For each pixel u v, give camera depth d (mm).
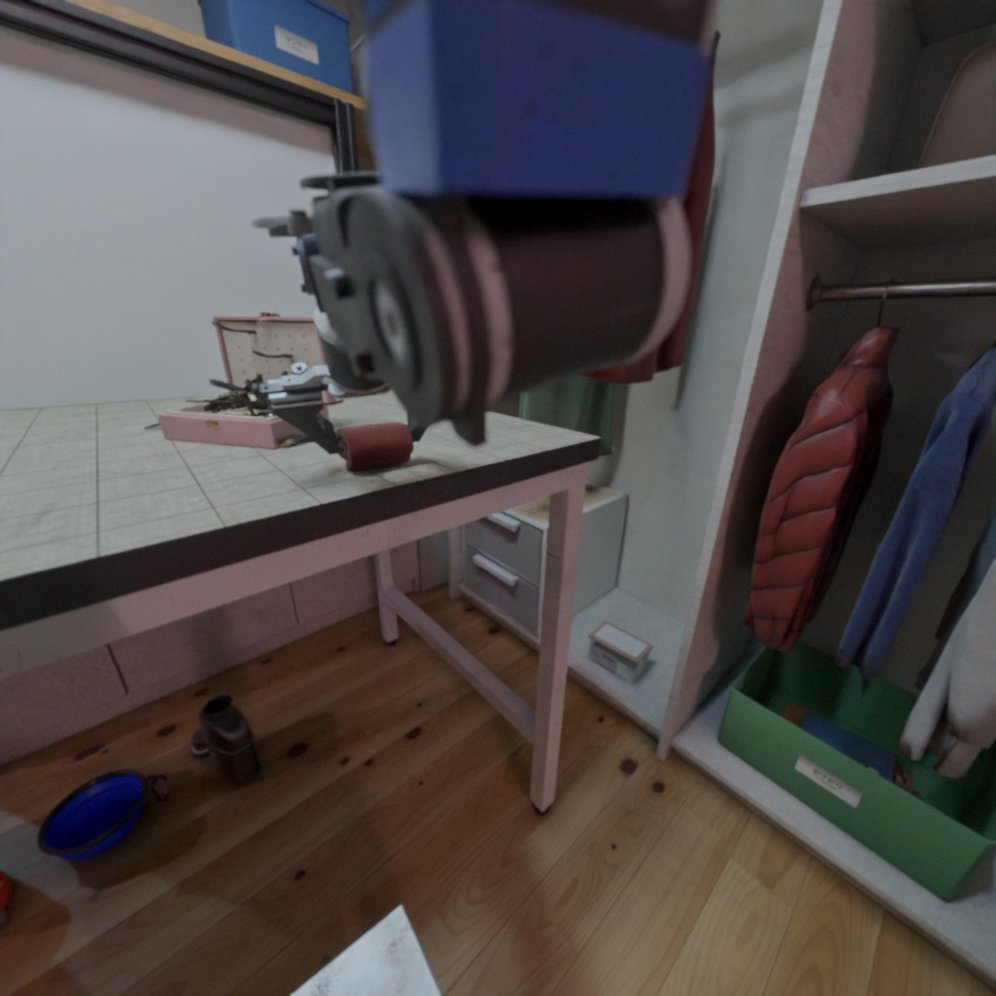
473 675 961
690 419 1236
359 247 112
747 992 657
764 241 1006
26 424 611
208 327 850
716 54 989
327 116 846
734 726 944
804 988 662
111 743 1024
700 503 1273
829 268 773
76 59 649
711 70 903
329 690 1186
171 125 735
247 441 515
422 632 1119
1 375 691
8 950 684
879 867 765
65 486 385
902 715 945
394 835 850
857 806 787
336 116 857
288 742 1035
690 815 896
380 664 1281
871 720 993
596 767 991
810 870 808
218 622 1161
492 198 100
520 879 786
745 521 884
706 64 92
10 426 598
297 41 1046
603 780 963
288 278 916
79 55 650
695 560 1329
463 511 483
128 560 282
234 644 1208
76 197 689
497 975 669
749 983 666
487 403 113
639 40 79
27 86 627
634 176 92
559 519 639
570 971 674
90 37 627
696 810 906
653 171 94
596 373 948
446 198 84
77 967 668
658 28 80
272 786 936
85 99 666
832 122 596
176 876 780
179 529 309
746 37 943
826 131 592
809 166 588
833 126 603
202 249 809
